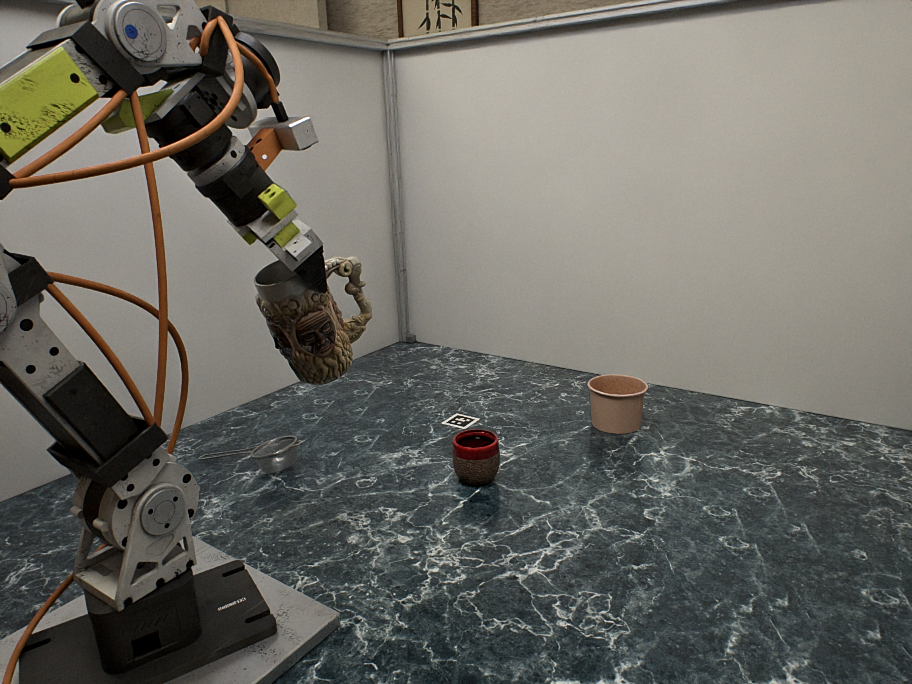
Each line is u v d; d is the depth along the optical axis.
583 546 0.764
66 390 0.484
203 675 0.573
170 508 0.567
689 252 1.155
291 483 0.932
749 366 1.146
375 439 1.063
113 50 0.479
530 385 1.276
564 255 1.298
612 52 1.142
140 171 1.004
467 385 1.288
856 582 0.687
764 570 0.711
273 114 1.193
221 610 0.639
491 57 1.277
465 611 0.664
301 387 1.308
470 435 0.936
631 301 1.241
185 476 0.587
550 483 0.907
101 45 0.472
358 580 0.718
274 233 0.584
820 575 0.700
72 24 0.476
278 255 0.588
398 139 1.457
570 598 0.678
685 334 1.198
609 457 0.976
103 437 0.513
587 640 0.620
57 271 0.926
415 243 1.510
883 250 0.987
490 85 1.294
